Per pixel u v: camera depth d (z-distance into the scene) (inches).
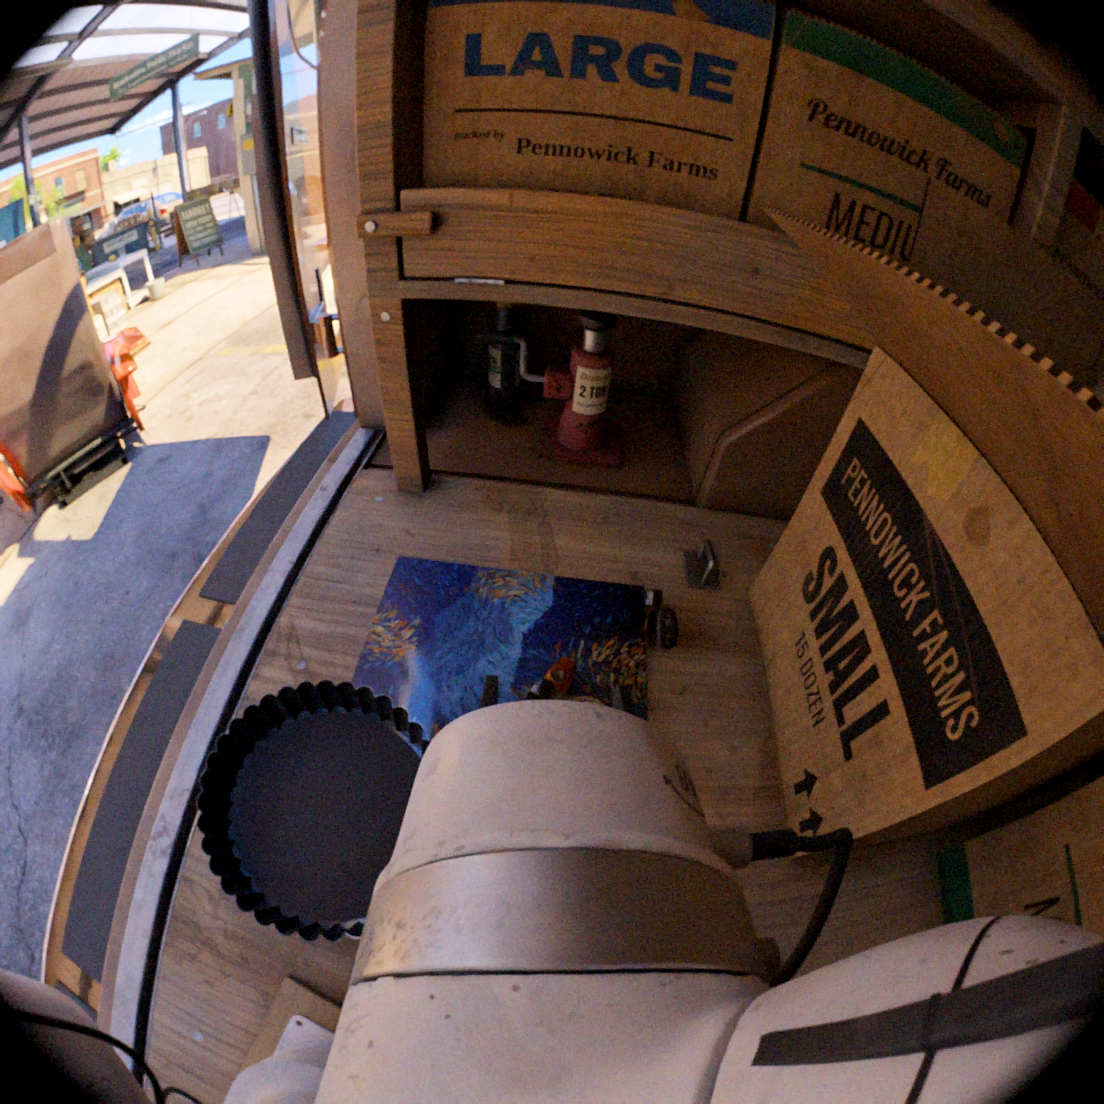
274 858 11.89
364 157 12.41
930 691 8.84
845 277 8.36
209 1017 7.28
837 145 11.12
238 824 12.39
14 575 39.27
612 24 9.26
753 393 22.94
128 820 13.49
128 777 14.85
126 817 13.55
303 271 25.15
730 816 14.42
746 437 22.26
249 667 17.31
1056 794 13.02
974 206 7.89
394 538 22.35
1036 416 3.48
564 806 3.21
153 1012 6.53
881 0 5.84
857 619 12.52
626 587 21.29
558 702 4.52
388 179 13.12
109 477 54.57
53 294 29.08
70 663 33.65
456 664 17.99
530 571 21.60
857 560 12.89
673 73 10.47
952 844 12.63
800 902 12.01
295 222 22.32
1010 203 9.84
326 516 23.65
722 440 22.95
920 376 9.16
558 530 23.55
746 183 13.20
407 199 13.73
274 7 10.83
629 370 34.19
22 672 30.93
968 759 7.02
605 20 9.15
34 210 148.40
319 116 16.32
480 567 21.46
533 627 19.47
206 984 8.14
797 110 10.52
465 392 33.36
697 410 27.86
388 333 17.96
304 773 14.17
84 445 48.82
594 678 18.04
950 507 8.86
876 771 10.15
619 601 20.72
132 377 60.77
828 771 12.41
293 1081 5.22
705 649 19.32
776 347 23.50
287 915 10.67
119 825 13.17
